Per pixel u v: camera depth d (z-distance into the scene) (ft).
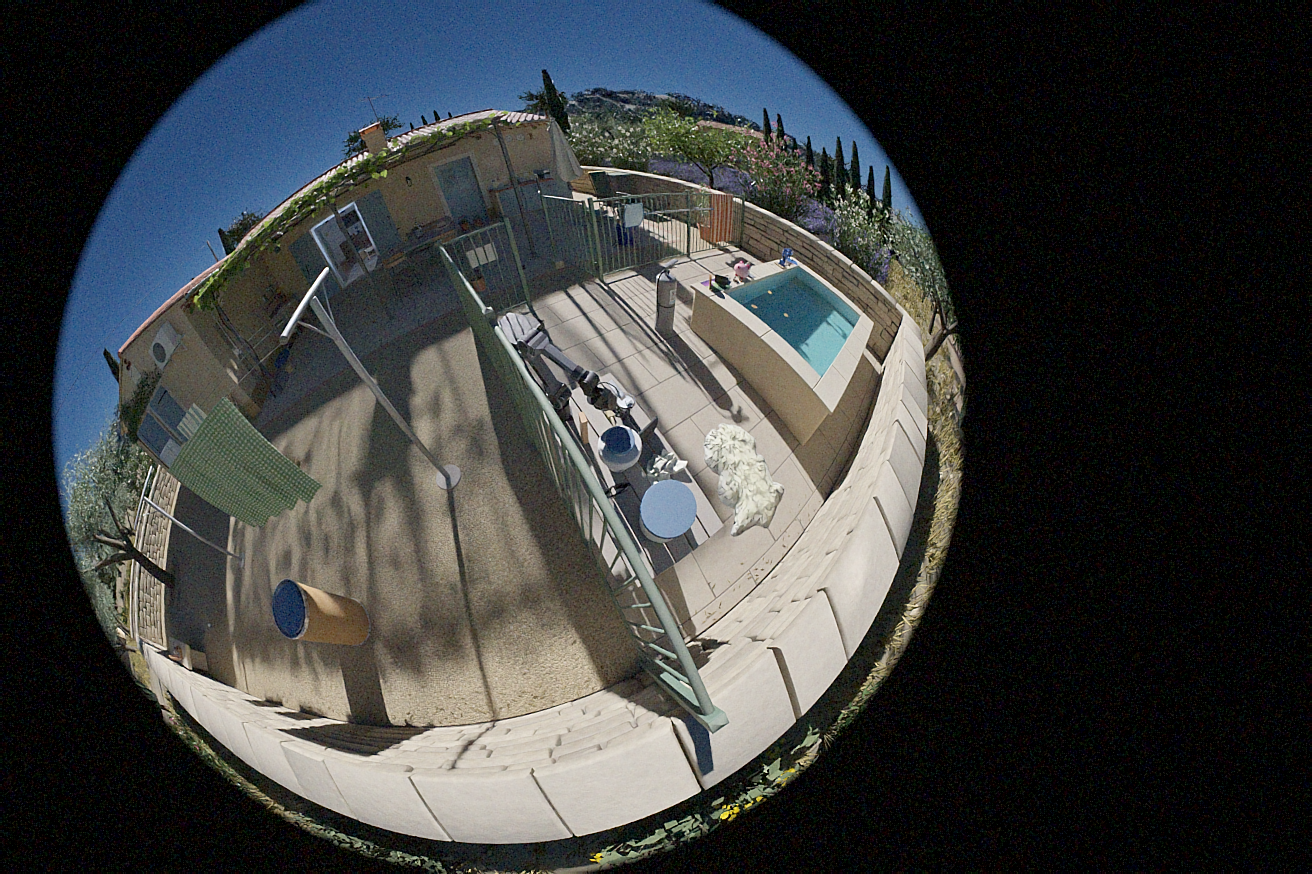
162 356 6.391
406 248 14.151
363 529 6.924
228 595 5.933
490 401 8.528
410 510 6.990
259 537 7.508
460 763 1.569
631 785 0.702
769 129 27.162
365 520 7.087
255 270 14.429
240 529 7.992
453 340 10.929
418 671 4.332
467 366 9.747
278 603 3.702
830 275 5.984
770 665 1.077
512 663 4.243
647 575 1.895
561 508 6.137
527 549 5.761
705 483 5.422
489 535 6.153
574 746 1.598
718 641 2.647
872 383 4.134
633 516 3.231
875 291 3.262
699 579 4.252
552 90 30.220
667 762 0.800
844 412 4.472
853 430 4.012
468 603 5.264
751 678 1.104
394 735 2.665
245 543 7.466
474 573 5.673
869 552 0.954
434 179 17.815
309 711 3.241
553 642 4.380
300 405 11.748
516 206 20.293
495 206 20.993
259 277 15.035
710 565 4.332
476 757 1.784
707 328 7.441
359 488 7.806
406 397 9.638
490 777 1.126
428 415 8.820
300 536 7.187
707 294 6.683
